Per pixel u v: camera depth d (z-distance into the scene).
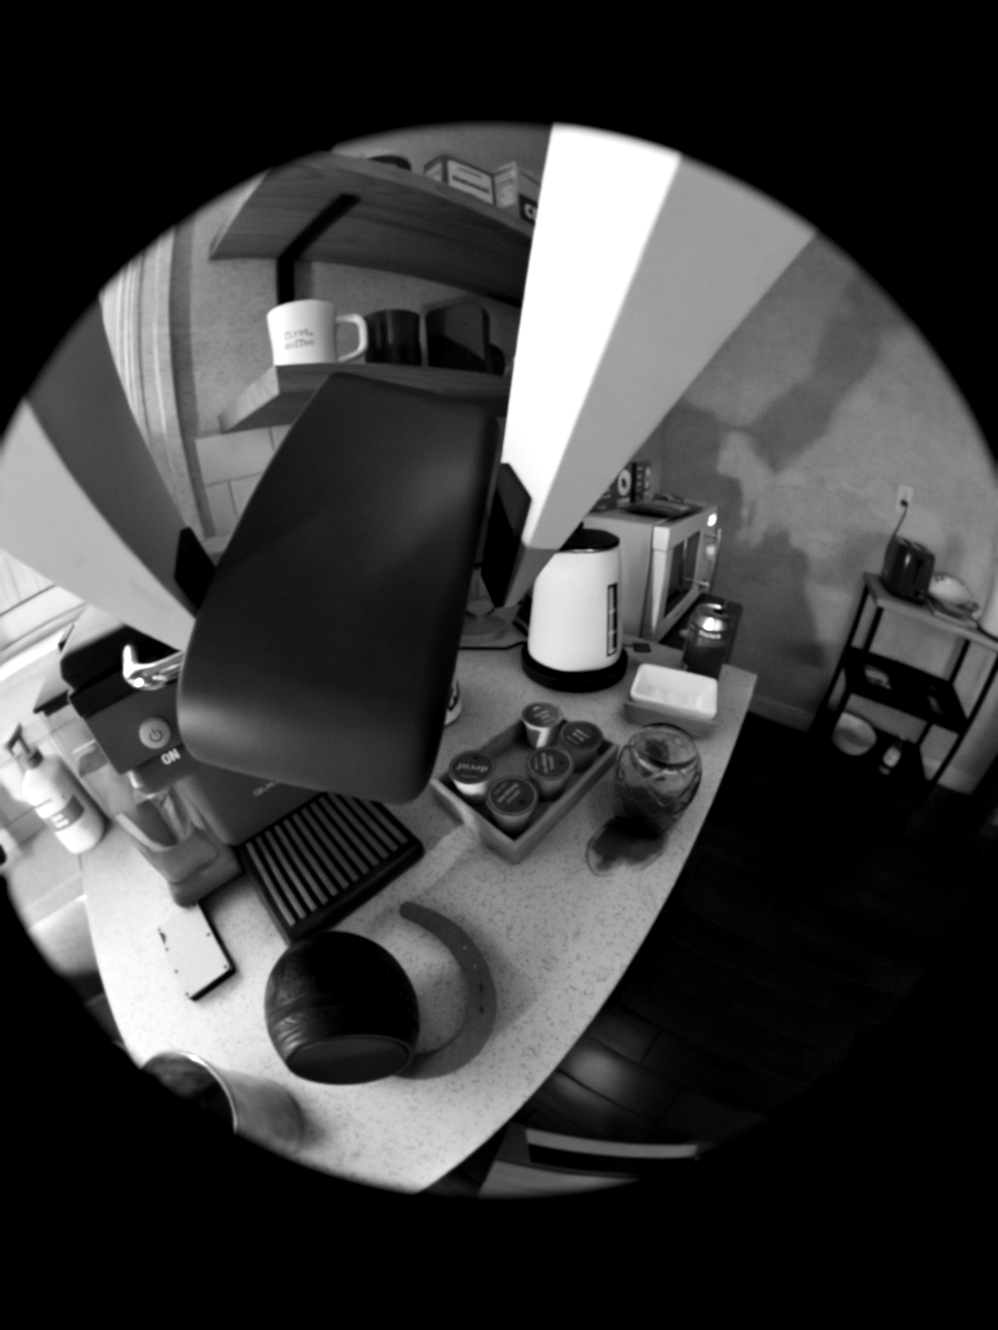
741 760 1.569
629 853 0.342
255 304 0.374
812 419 1.131
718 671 0.547
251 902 0.301
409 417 0.067
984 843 0.784
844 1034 0.524
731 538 1.597
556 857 0.347
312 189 0.213
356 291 0.471
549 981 0.247
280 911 0.271
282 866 0.310
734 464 1.443
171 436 0.366
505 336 0.739
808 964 0.772
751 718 1.807
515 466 0.063
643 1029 0.744
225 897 0.301
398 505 0.060
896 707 1.027
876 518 1.114
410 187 0.252
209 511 0.452
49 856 0.285
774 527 1.442
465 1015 0.227
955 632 0.779
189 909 0.272
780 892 1.013
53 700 0.172
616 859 0.339
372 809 0.369
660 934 0.983
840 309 0.798
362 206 0.276
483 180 0.379
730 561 1.645
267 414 0.367
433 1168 0.119
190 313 0.314
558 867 0.338
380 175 0.220
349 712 0.051
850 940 0.781
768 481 1.376
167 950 0.230
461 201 0.301
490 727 0.522
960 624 0.770
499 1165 0.187
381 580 0.056
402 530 0.059
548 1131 0.528
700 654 0.537
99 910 0.251
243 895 0.306
